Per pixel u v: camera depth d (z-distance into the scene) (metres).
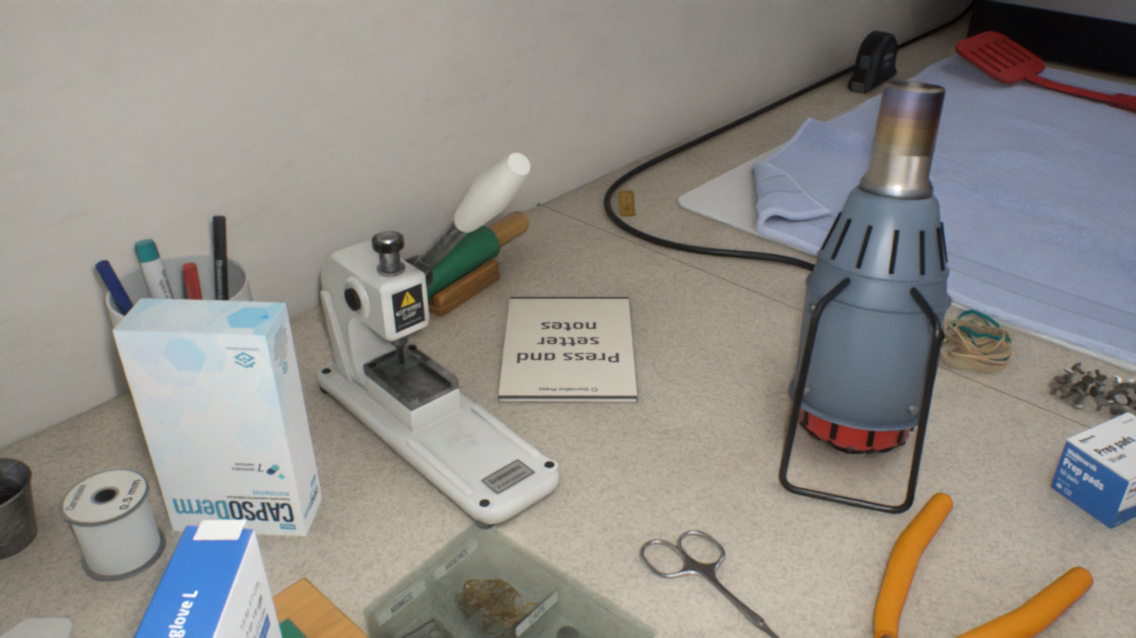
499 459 0.639
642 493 0.634
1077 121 1.181
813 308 0.624
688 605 0.554
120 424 0.699
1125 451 0.607
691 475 0.648
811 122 1.110
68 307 0.682
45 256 0.657
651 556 0.586
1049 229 0.919
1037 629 0.526
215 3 0.681
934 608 0.552
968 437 0.681
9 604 0.558
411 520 0.614
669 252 0.918
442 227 0.926
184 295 0.681
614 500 0.628
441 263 0.824
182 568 0.328
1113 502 0.597
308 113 0.769
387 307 0.633
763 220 0.936
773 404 0.715
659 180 1.061
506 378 0.737
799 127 1.194
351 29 0.771
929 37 1.519
